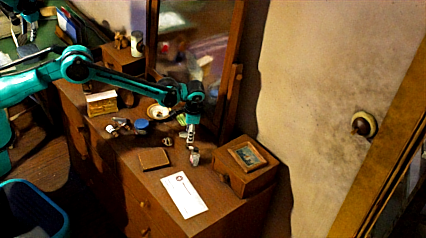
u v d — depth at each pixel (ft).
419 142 4.386
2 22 7.924
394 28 3.959
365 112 4.542
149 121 6.584
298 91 5.205
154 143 6.273
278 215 6.532
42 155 9.169
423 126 4.236
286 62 5.172
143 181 5.768
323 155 5.299
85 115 6.540
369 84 4.397
